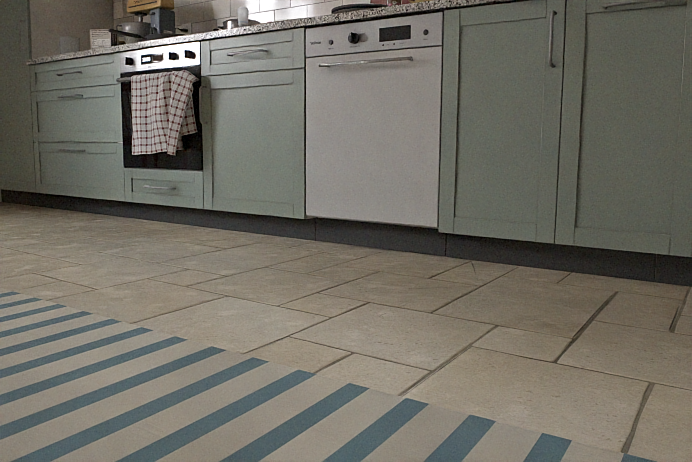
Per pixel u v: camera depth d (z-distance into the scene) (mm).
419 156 2130
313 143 2388
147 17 3755
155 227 2888
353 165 2292
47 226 2891
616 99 1749
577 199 1844
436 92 2066
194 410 911
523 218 1946
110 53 3064
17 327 1301
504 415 913
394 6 2098
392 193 2208
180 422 871
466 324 1377
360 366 1114
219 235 2659
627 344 1240
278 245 2414
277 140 2498
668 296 1637
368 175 2258
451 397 979
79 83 3242
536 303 1562
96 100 3180
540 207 1904
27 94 3559
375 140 2225
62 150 3334
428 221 2137
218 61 2641
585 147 1814
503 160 1963
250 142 2584
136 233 2694
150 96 2813
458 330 1333
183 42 2728
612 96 1754
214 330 1319
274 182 2531
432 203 2121
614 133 1762
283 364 1120
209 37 2621
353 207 2312
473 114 2005
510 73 1919
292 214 2486
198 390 985
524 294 1655
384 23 2149
